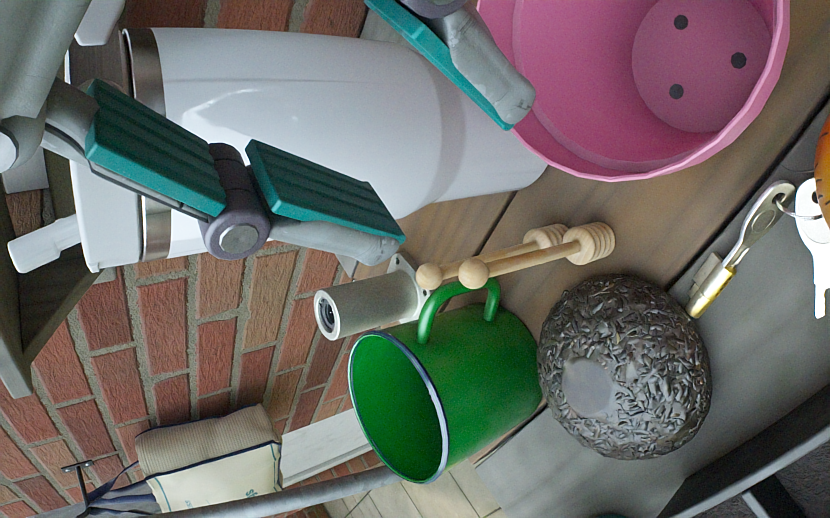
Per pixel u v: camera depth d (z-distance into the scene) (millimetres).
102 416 617
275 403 918
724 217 195
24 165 376
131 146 70
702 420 199
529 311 303
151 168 73
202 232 92
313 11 371
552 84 183
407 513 2216
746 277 189
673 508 192
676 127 202
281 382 861
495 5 167
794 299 172
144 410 671
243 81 142
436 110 191
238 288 592
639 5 193
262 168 101
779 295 177
